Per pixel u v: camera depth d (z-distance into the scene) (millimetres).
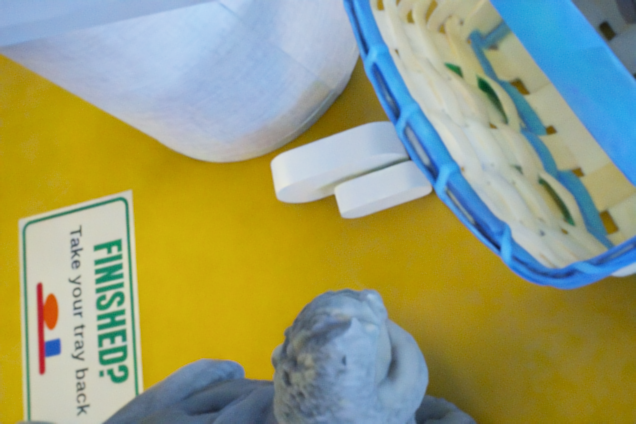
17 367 751
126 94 629
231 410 455
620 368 609
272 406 446
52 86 791
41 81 796
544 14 414
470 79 630
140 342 721
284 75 664
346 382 373
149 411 506
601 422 606
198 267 717
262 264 701
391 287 667
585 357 617
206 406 481
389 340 395
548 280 521
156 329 719
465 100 609
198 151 713
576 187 625
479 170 575
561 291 629
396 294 665
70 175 769
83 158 768
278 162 678
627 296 616
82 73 605
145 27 581
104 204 753
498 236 535
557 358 622
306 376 375
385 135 659
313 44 669
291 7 643
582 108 401
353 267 678
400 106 563
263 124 687
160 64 608
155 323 720
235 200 718
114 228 746
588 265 513
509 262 529
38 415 736
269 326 690
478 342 640
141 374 715
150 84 621
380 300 386
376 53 572
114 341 727
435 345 649
